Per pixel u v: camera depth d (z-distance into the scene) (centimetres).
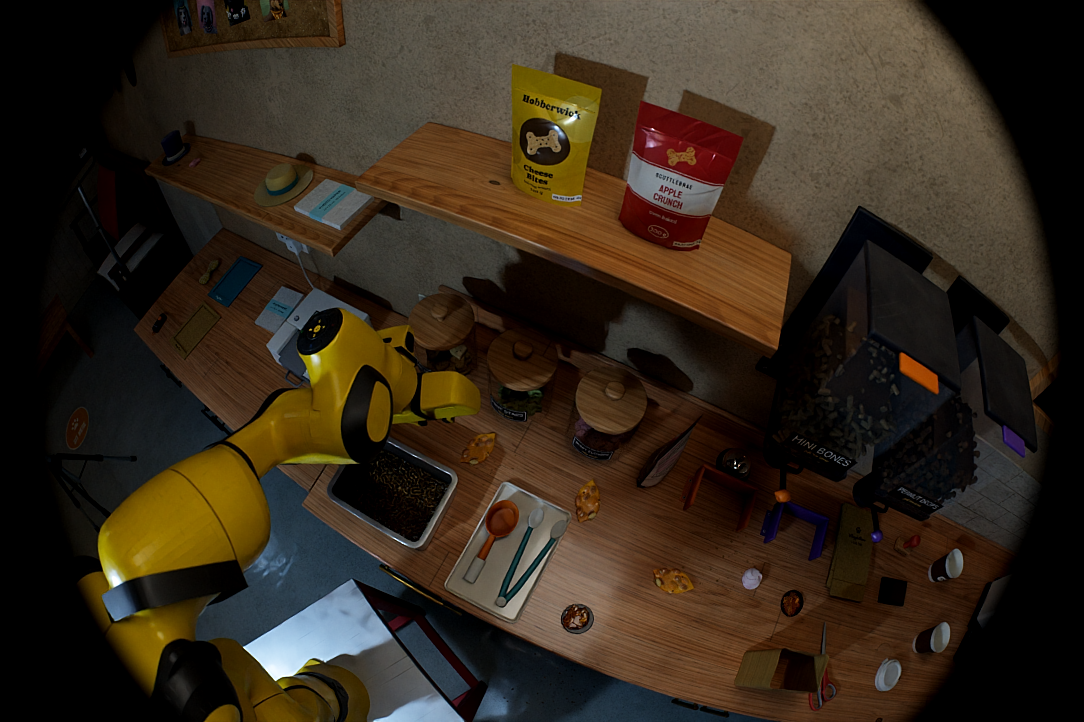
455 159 67.5
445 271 105.8
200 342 120.7
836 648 73.6
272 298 129.7
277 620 143.1
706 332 83.2
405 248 106.0
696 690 71.1
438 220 93.4
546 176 59.1
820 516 86.7
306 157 95.4
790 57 41.0
